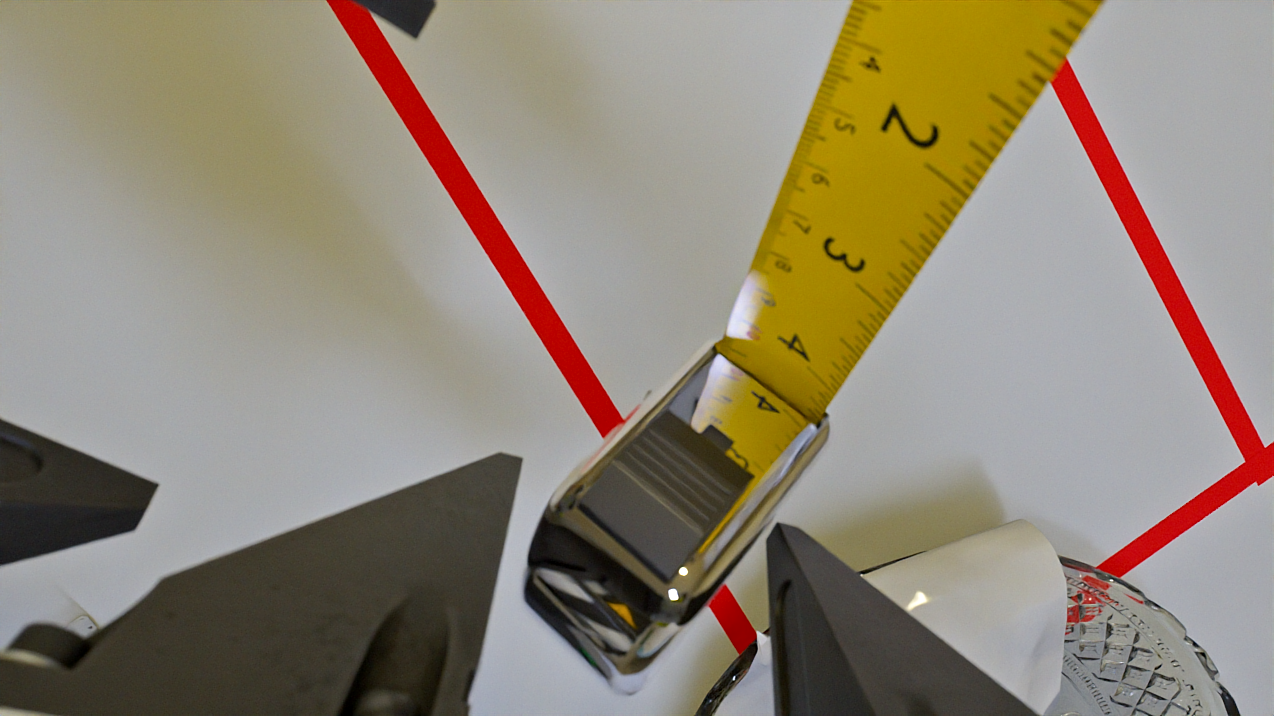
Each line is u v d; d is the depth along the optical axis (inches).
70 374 11.42
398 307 11.92
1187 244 13.52
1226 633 14.36
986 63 2.52
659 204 12.28
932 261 12.95
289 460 11.93
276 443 11.88
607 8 11.89
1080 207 13.20
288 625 2.72
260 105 11.40
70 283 11.30
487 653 12.62
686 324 12.52
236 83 11.33
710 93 12.22
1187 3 13.09
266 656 2.55
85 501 3.44
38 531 3.38
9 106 10.99
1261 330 13.86
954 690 3.64
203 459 11.77
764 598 13.14
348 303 11.82
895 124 2.89
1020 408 13.41
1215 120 13.36
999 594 11.10
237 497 11.89
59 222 11.21
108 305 11.39
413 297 11.94
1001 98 2.54
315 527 3.34
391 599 3.02
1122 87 13.09
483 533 3.71
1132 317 13.52
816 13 12.31
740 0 12.14
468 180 11.87
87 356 11.42
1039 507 13.64
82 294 11.34
